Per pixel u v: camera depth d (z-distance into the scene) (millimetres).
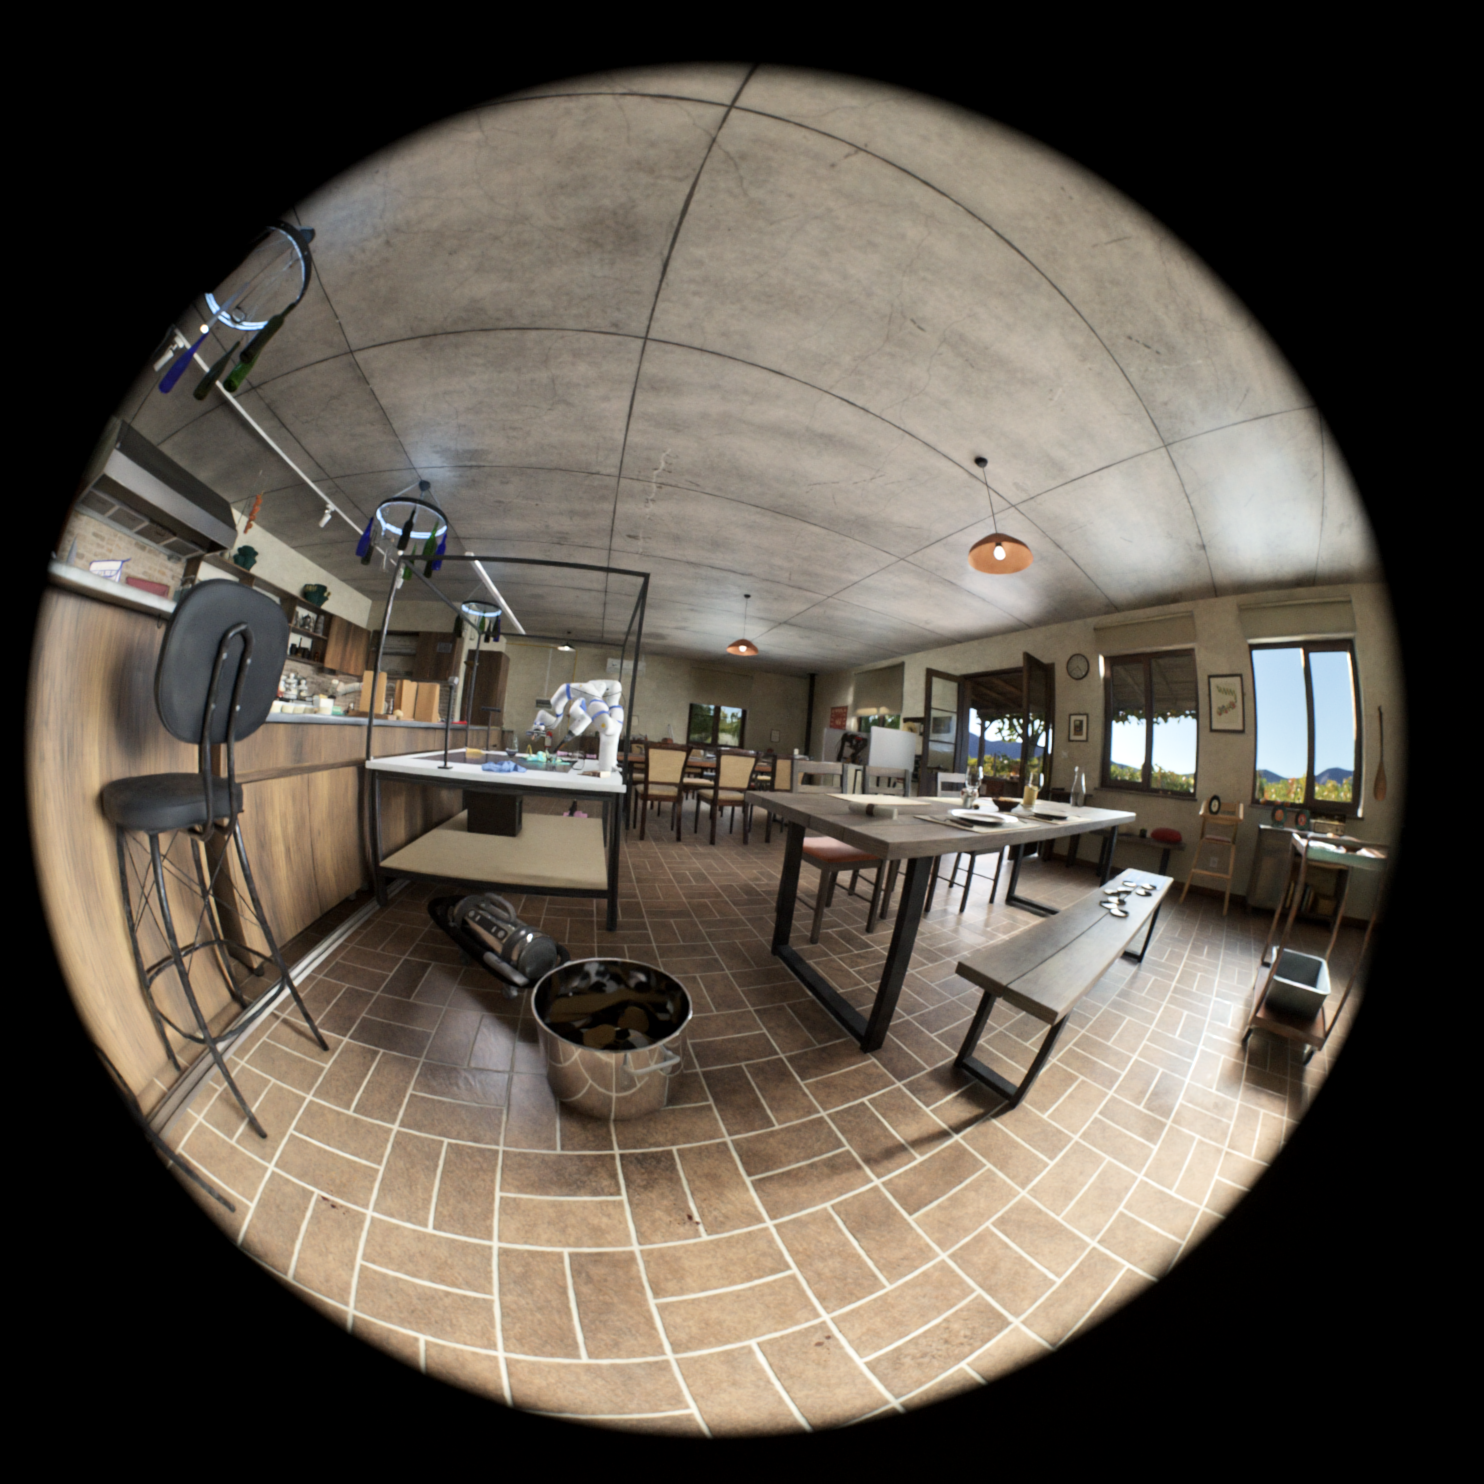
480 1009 959
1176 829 1934
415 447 1620
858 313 869
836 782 7947
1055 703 3504
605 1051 642
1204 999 535
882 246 491
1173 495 927
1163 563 1545
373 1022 695
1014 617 3644
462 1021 872
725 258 673
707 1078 857
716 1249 314
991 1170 393
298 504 1688
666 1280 229
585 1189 430
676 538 3254
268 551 1959
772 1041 1040
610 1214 376
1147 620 2238
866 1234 318
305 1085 340
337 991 732
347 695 4277
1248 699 1193
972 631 4429
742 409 1624
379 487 1926
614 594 4798
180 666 197
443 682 4961
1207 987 584
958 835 921
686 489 2474
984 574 2928
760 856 3378
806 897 2427
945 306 686
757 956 1628
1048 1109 511
